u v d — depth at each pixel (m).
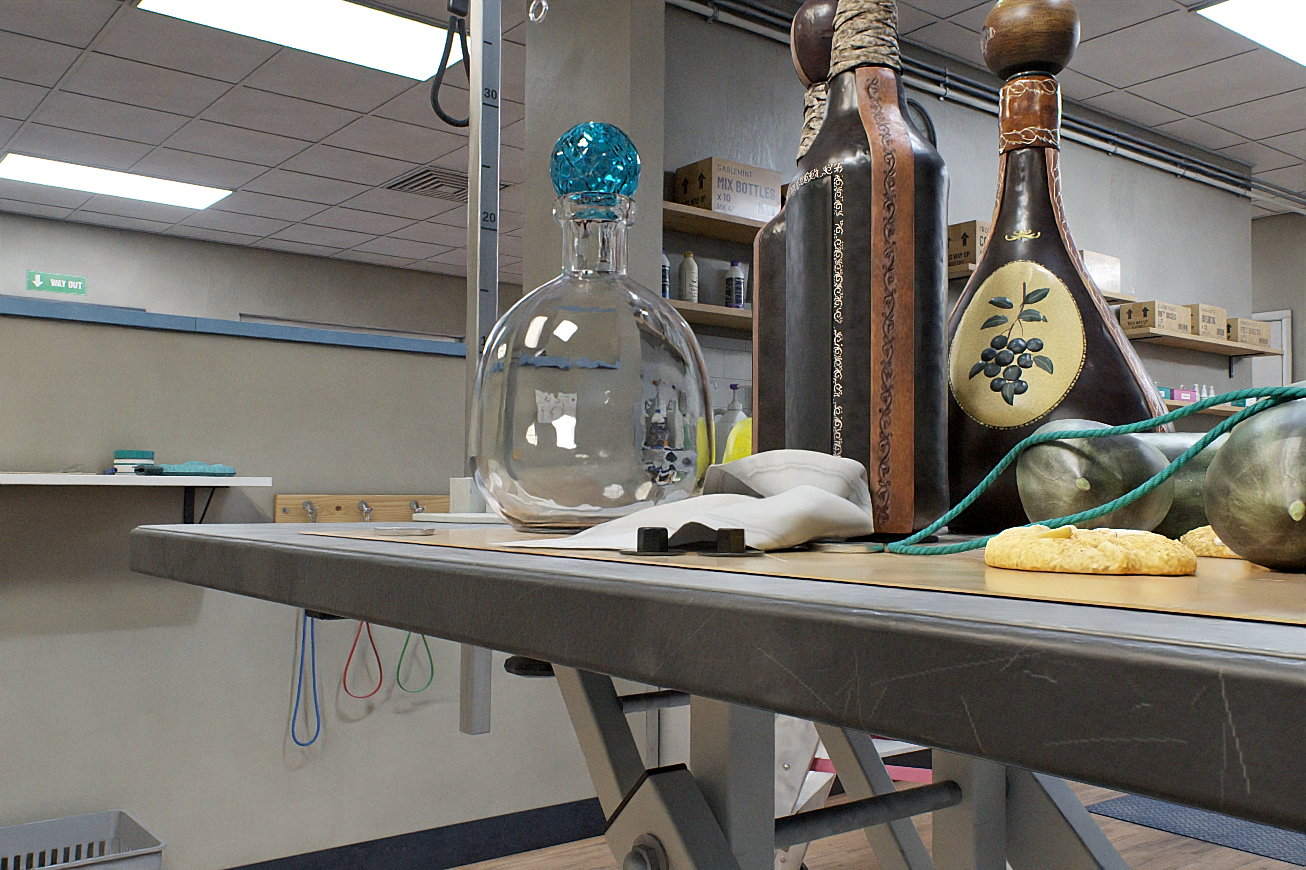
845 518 0.457
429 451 2.822
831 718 0.258
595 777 0.625
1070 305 0.692
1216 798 0.191
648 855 0.515
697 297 3.701
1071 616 0.234
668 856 0.514
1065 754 0.212
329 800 2.645
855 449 0.533
